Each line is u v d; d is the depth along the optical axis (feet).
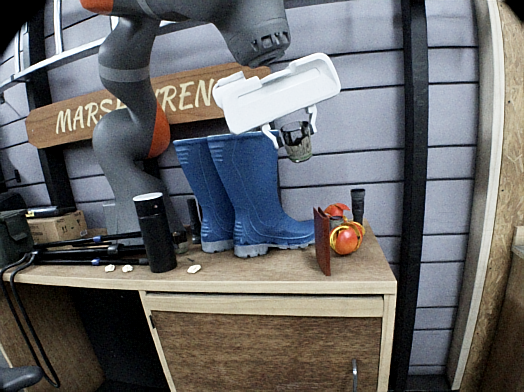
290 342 2.113
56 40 2.927
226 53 3.196
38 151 3.702
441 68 2.851
